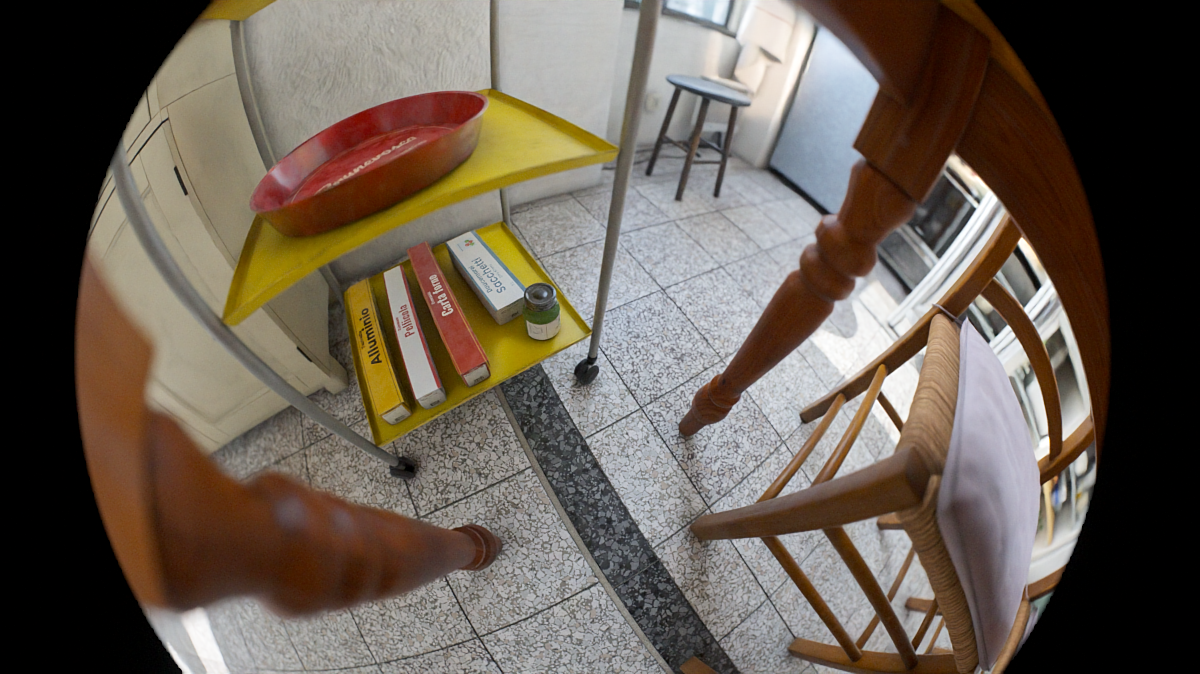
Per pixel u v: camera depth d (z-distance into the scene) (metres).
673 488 0.575
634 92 0.227
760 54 0.949
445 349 0.521
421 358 0.455
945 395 0.185
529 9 0.472
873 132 0.132
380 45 0.346
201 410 0.305
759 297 0.878
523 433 0.610
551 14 0.507
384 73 0.410
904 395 0.743
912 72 0.063
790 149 1.247
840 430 0.663
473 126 0.243
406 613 0.388
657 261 0.907
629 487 0.571
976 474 0.099
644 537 0.524
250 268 0.182
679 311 0.811
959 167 0.528
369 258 0.770
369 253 0.758
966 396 0.151
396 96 0.474
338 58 0.309
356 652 0.308
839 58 0.697
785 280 0.296
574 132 0.317
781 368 0.748
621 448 0.611
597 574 0.482
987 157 0.063
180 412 0.249
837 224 0.212
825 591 0.446
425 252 0.574
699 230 1.022
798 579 0.309
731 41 1.001
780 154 1.319
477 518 0.512
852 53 0.064
